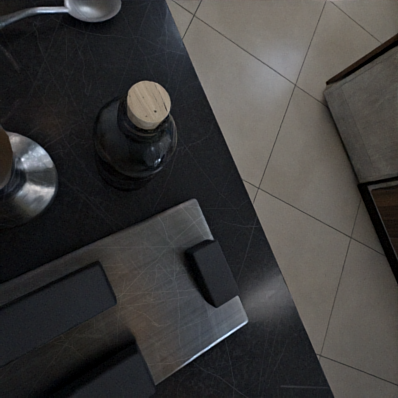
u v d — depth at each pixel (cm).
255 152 130.4
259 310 21.5
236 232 21.5
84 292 14.7
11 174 14.2
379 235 150.3
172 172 20.2
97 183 18.4
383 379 143.0
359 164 142.6
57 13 18.0
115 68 19.6
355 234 146.4
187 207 19.5
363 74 119.4
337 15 157.9
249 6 137.7
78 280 14.6
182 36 123.6
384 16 171.2
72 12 18.3
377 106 119.6
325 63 151.3
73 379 16.2
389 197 129.0
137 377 15.1
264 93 135.6
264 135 133.1
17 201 15.5
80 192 18.0
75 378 16.2
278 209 131.6
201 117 21.4
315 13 152.4
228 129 126.7
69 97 18.3
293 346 22.2
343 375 134.7
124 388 14.9
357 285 143.4
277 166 133.8
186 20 125.0
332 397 22.9
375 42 166.5
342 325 137.6
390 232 135.8
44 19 18.3
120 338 17.2
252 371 20.8
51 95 18.0
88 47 19.1
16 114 17.2
